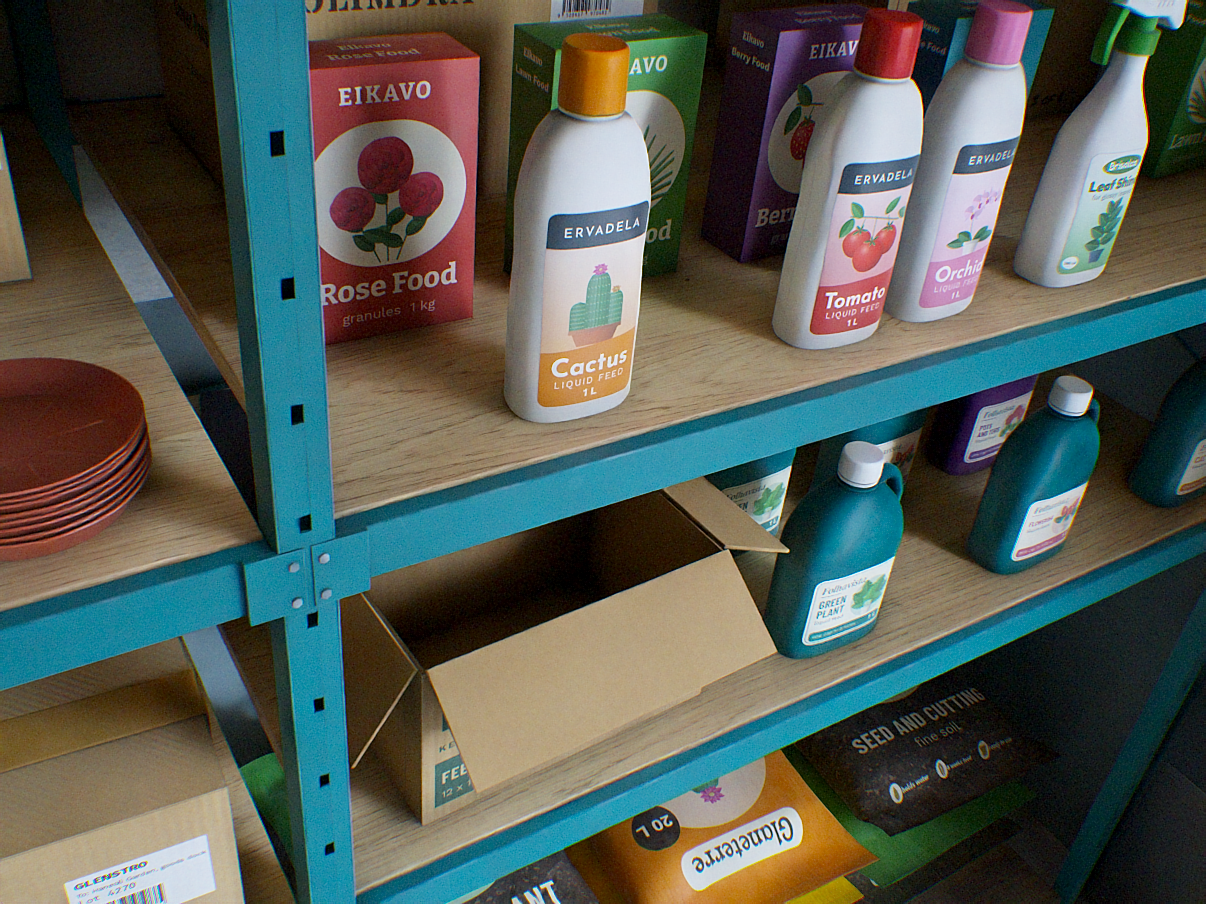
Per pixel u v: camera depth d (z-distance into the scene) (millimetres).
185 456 729
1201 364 1379
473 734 856
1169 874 1924
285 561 665
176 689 830
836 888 1732
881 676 1163
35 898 740
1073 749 2134
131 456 680
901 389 909
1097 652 2033
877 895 1834
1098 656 2033
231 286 916
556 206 702
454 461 750
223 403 1445
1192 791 1846
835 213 846
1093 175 987
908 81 823
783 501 1296
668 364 877
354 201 801
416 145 802
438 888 940
